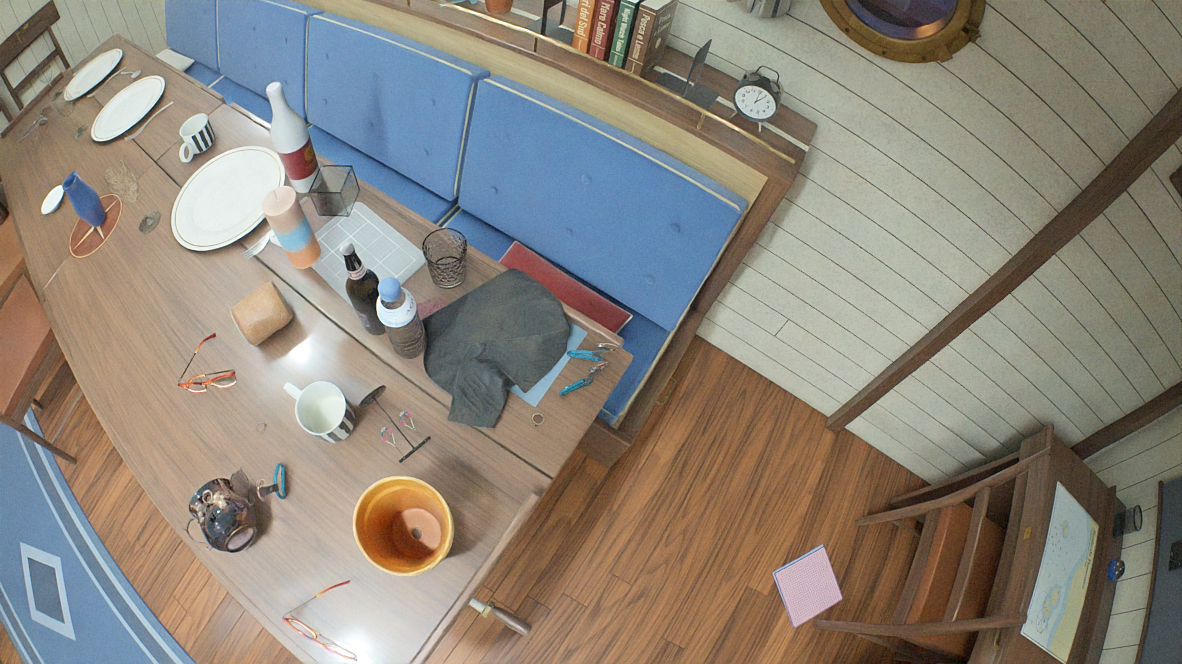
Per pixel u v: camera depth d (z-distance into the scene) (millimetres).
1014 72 667
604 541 1466
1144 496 759
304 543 707
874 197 1129
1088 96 565
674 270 1182
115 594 1057
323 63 1316
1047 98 646
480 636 1284
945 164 940
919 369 1393
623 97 1029
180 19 1550
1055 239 808
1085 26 470
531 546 1433
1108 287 785
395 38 1190
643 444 1624
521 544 1432
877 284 1299
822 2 841
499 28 1096
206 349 829
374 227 1000
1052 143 703
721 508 1550
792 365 1685
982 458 1434
